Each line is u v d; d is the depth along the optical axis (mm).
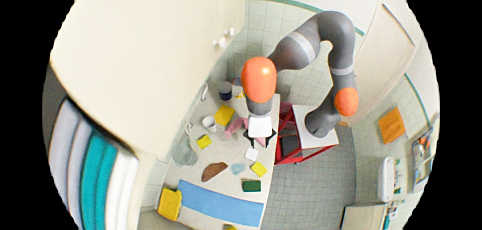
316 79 1240
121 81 87
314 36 302
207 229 431
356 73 1015
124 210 94
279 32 938
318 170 1388
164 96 170
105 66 60
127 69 90
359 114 1489
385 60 628
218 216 475
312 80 1274
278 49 375
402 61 406
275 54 406
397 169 431
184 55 193
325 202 1107
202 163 650
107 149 96
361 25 517
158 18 103
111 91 76
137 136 123
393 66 582
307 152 1550
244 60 1312
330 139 764
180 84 206
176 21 138
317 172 1374
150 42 110
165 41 136
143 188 149
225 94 843
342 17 221
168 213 412
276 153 1363
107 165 89
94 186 52
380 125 929
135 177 149
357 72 998
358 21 507
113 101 81
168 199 459
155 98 150
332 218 931
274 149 704
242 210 501
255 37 1045
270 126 483
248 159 671
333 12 240
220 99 911
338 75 420
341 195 1112
